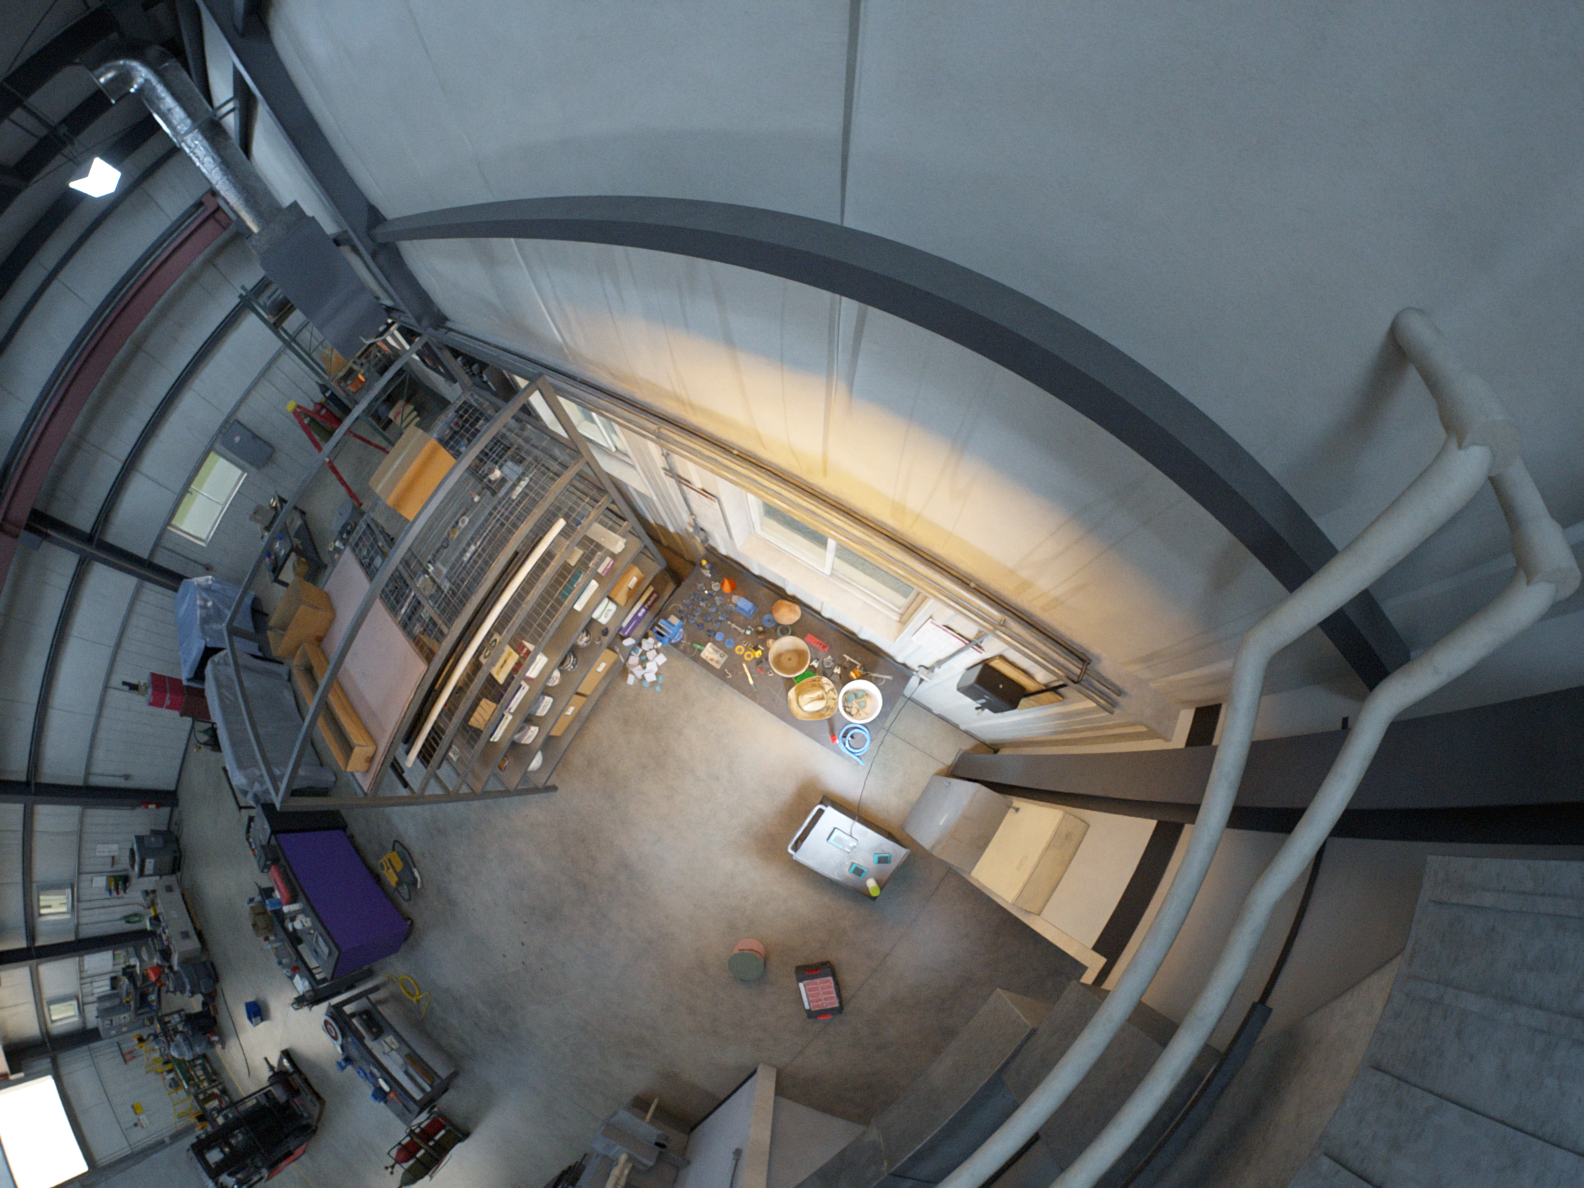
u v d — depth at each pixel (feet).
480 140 2.562
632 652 13.366
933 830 9.169
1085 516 3.843
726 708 12.956
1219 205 1.003
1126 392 2.190
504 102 2.002
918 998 9.857
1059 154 1.352
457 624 5.815
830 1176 2.269
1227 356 1.702
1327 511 1.795
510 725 8.634
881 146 1.881
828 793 12.189
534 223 3.266
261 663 10.668
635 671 12.861
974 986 9.904
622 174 2.871
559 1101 7.551
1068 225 1.749
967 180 1.843
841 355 4.121
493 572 6.123
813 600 10.225
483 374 8.393
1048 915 5.340
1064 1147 1.207
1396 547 0.766
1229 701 1.942
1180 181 1.048
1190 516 2.920
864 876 8.983
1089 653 5.695
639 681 13.165
